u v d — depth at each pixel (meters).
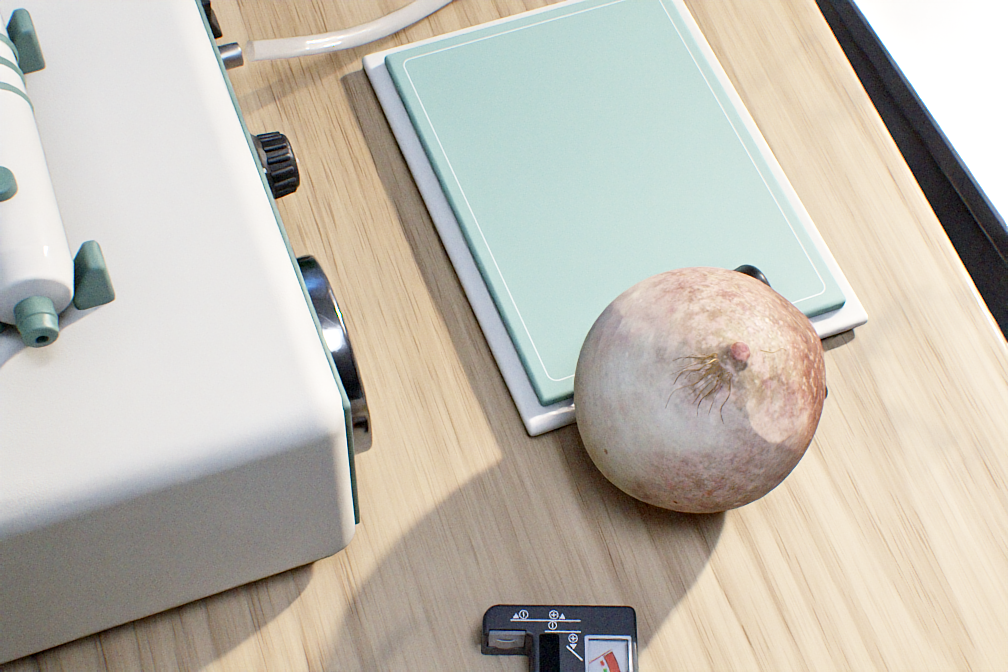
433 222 0.667
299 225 0.663
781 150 0.695
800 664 0.578
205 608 0.577
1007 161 0.728
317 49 0.710
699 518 0.605
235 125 0.545
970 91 0.747
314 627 0.576
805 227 0.664
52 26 0.558
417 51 0.693
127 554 0.511
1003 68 0.756
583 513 0.604
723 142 0.676
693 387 0.524
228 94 0.557
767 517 0.606
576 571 0.592
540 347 0.622
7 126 0.494
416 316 0.643
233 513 0.514
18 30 0.531
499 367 0.626
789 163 0.691
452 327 0.642
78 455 0.476
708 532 0.602
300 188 0.672
